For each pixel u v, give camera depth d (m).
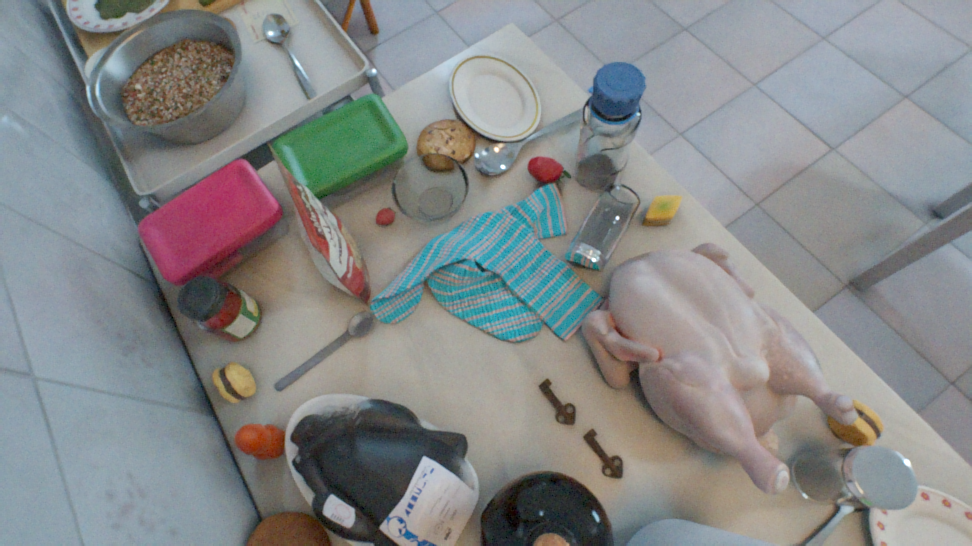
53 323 0.441
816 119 1.592
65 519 0.333
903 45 1.675
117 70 0.776
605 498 0.530
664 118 1.641
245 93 0.823
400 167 0.696
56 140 0.666
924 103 1.583
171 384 0.558
